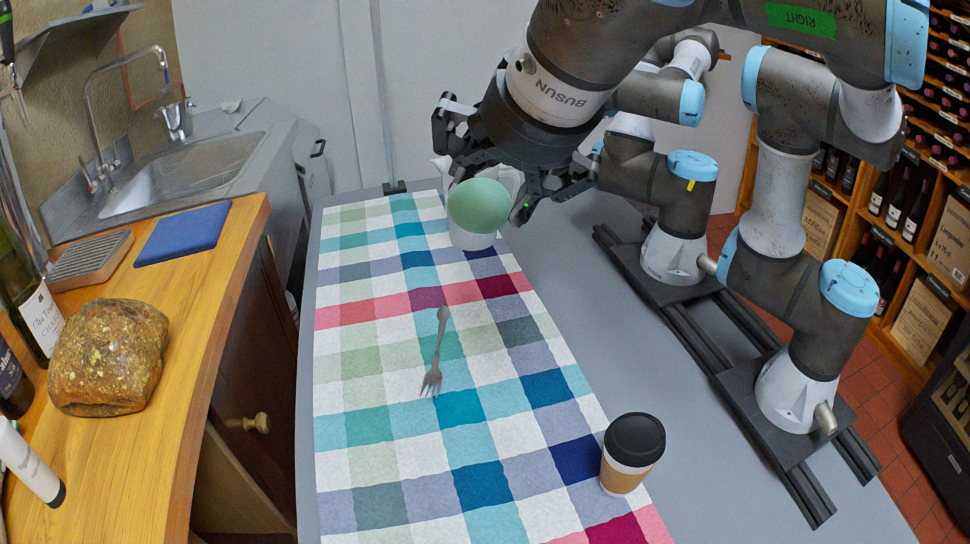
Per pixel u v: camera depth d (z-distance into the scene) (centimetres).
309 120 173.1
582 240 92.1
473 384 62.1
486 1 154.7
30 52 47.0
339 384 62.5
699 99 48.6
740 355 62.8
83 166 76.3
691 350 63.4
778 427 46.8
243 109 142.2
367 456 52.4
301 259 147.6
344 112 174.9
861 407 122.3
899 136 23.6
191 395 37.5
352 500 47.1
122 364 32.8
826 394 42.4
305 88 165.1
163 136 133.2
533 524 44.3
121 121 102.5
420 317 73.8
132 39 102.3
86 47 76.4
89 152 85.7
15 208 45.6
